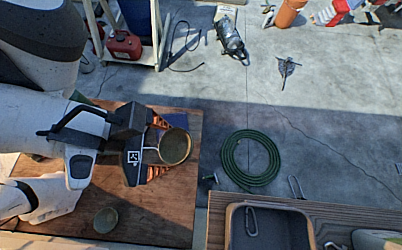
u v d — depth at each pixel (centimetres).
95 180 60.3
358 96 181.4
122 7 170.7
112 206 57.4
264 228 42.3
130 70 183.3
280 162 149.3
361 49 207.9
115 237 54.1
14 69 15.0
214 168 147.2
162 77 181.3
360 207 45.4
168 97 172.3
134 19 179.0
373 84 188.2
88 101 56.7
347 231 43.1
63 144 17.6
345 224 43.7
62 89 20.8
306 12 230.4
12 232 53.0
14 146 15.8
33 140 16.3
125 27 207.3
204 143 155.4
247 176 145.7
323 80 187.8
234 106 171.2
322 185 145.2
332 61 198.8
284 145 157.5
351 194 143.3
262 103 173.8
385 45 212.0
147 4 169.6
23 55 14.5
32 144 16.5
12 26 12.2
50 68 16.9
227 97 174.9
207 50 198.1
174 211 57.5
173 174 62.1
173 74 183.4
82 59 163.8
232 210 35.9
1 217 35.5
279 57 198.1
